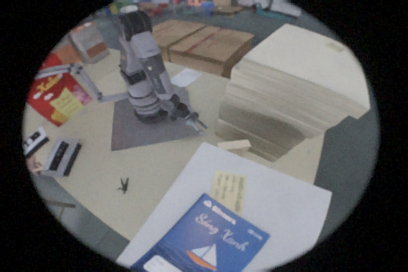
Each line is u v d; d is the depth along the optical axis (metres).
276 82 0.411
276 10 4.709
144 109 0.820
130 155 0.830
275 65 0.388
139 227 0.625
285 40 0.494
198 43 1.519
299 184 0.343
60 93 0.852
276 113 0.504
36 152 0.828
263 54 0.422
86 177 0.752
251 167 0.370
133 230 0.616
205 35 1.654
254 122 0.619
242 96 0.528
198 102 1.062
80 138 0.892
